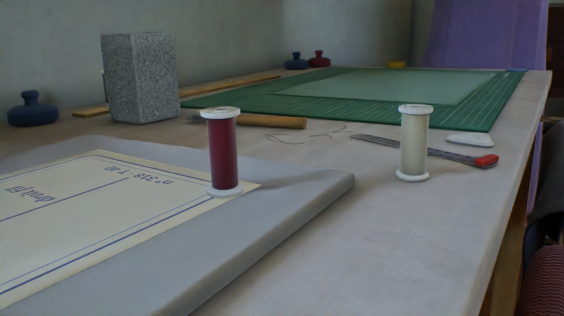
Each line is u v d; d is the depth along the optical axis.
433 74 0.966
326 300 0.206
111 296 0.193
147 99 0.582
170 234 0.249
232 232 0.248
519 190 1.042
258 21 1.167
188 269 0.212
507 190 0.327
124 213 0.278
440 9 1.241
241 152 0.447
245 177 0.336
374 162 0.402
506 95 0.695
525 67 1.174
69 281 0.205
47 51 0.703
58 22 0.713
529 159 1.015
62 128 0.584
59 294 0.195
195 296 0.198
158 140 0.505
